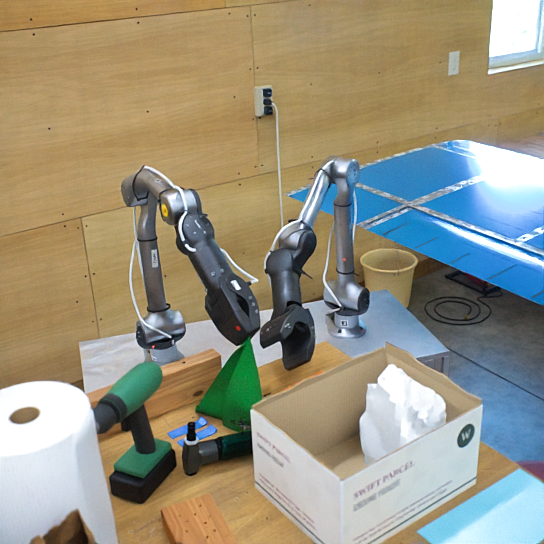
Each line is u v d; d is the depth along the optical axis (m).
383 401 1.309
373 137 3.739
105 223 3.080
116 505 1.337
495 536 1.230
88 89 2.861
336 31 3.408
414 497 1.244
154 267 1.820
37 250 2.955
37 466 0.998
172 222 1.564
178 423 1.551
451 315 3.852
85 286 3.123
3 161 2.771
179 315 1.894
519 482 1.345
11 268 2.920
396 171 2.437
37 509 1.024
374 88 3.641
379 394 1.315
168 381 1.562
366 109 3.655
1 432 1.028
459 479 1.310
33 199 2.881
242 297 1.483
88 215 3.034
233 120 3.260
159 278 1.837
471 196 2.188
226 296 1.463
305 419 1.381
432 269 4.315
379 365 1.458
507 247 1.879
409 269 3.767
